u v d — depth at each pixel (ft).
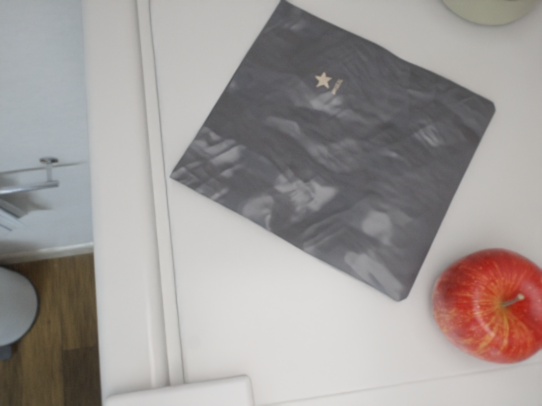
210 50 1.556
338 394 1.315
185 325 1.354
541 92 1.529
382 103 1.504
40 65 3.055
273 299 1.373
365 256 1.365
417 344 1.346
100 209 1.446
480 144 1.487
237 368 1.328
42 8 2.606
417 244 1.381
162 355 1.362
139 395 1.275
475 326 1.155
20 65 3.027
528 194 1.450
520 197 1.448
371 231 1.377
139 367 1.339
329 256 1.379
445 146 1.438
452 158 1.436
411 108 1.475
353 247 1.372
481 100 1.495
